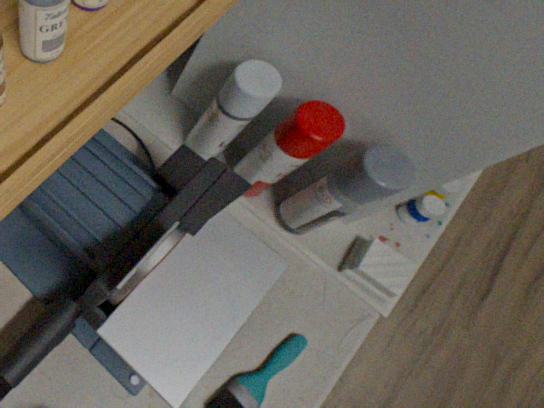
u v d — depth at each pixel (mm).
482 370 1322
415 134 501
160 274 472
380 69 481
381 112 513
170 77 794
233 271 472
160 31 247
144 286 467
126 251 387
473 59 412
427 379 1313
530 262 1453
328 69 525
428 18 416
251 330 560
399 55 457
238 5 556
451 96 447
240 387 523
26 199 477
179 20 250
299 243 667
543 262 1453
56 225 463
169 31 247
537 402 1286
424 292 1416
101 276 378
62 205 447
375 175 496
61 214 457
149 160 640
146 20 251
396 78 475
